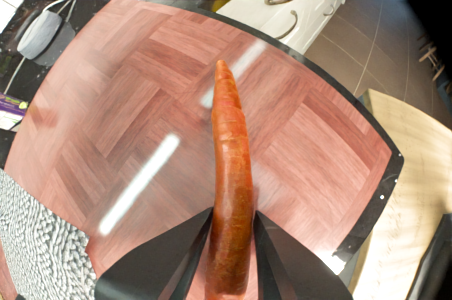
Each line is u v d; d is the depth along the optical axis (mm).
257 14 246
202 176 123
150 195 133
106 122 151
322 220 96
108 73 157
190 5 138
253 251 109
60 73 187
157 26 146
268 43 114
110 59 158
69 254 145
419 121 82
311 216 99
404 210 92
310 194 101
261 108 114
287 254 59
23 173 195
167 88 135
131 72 148
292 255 57
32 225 170
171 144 131
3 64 225
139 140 139
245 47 119
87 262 146
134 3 162
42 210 172
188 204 124
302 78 105
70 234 152
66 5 237
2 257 231
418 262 67
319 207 98
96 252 145
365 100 125
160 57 140
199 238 82
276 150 109
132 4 163
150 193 133
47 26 192
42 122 187
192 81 130
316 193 99
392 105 102
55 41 213
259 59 115
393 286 81
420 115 80
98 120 154
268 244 73
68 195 160
